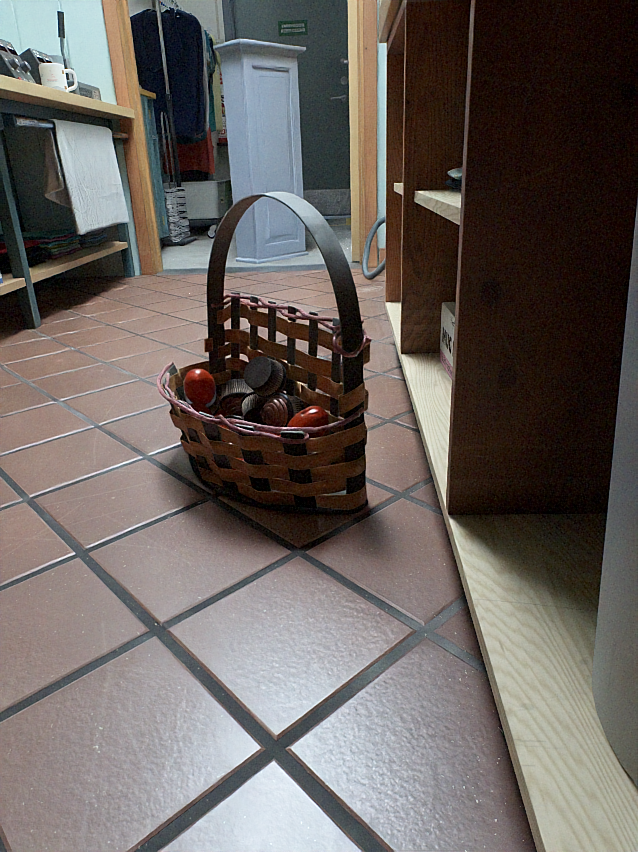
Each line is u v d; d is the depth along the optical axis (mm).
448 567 741
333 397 907
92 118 2498
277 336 1789
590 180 514
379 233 2851
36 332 1968
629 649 346
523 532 612
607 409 592
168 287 2630
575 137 502
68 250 2452
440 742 518
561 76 486
